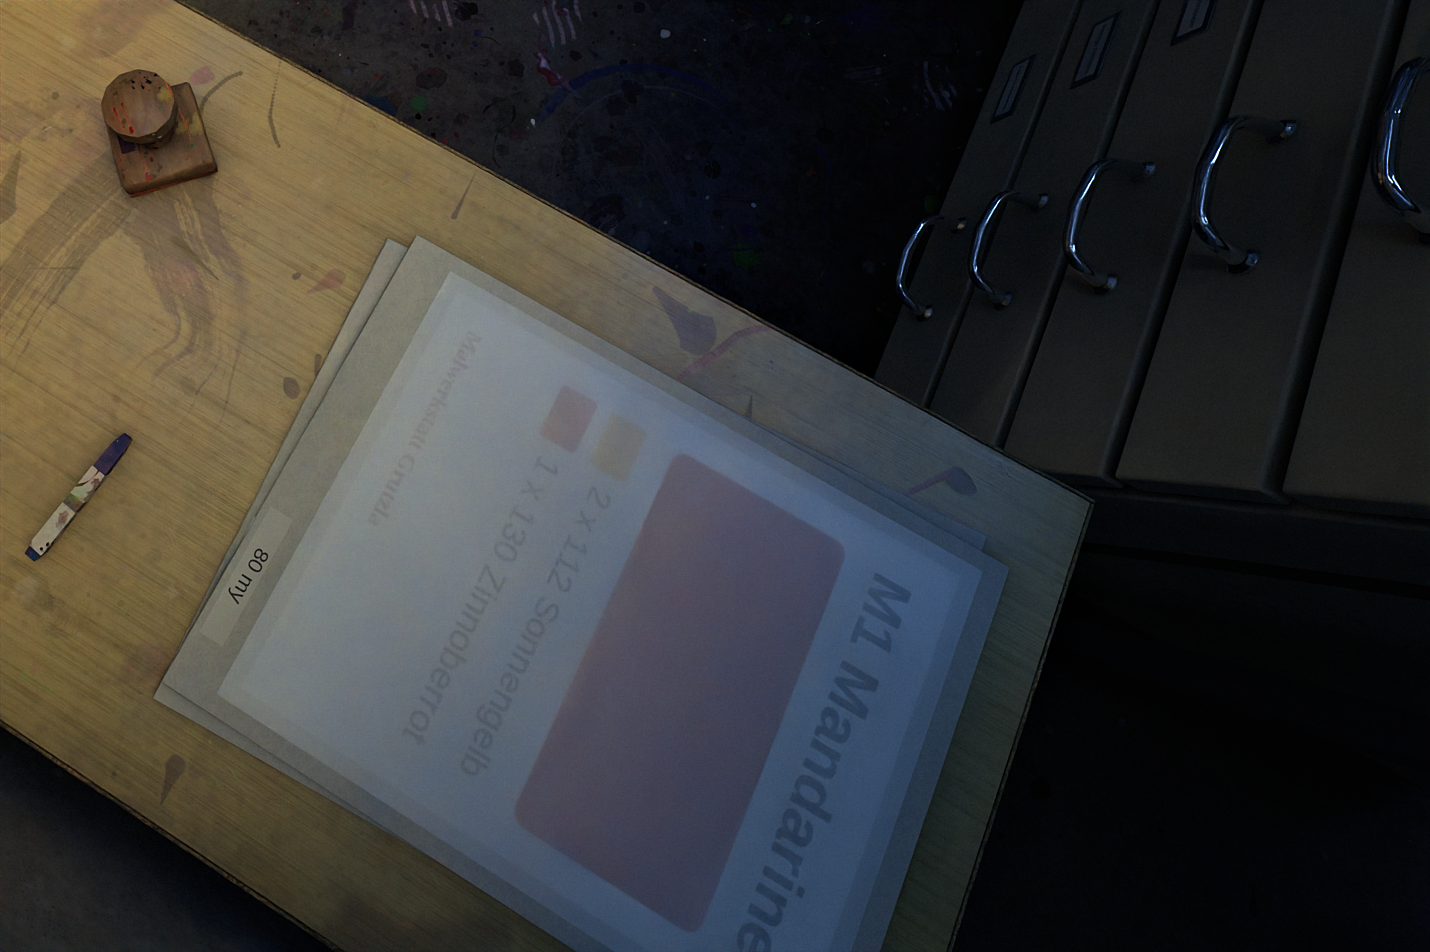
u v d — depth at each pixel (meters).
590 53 1.098
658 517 0.380
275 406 0.394
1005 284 0.783
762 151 1.069
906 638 0.370
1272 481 0.488
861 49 1.109
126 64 0.436
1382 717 0.559
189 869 0.365
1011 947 0.854
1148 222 0.666
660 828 0.349
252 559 0.372
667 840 0.348
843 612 0.372
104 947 0.294
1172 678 0.689
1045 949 0.854
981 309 0.796
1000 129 0.924
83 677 0.363
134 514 0.380
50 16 0.442
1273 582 0.582
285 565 0.372
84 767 0.354
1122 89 0.779
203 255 0.411
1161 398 0.575
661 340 0.406
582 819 0.349
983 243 0.781
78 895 0.311
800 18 1.118
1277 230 0.561
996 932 0.857
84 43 0.438
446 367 0.395
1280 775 0.900
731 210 1.048
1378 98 0.553
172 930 0.322
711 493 0.384
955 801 0.358
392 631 0.366
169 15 0.444
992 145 0.922
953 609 0.373
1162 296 0.622
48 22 0.441
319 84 0.436
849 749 0.358
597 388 0.395
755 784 0.354
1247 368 0.531
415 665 0.362
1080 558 0.756
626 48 1.101
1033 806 0.887
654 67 1.095
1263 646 0.707
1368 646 0.593
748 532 0.380
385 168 0.425
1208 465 0.521
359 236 0.416
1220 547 0.577
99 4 0.444
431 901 0.344
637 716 0.359
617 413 0.392
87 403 0.392
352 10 1.106
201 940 0.326
